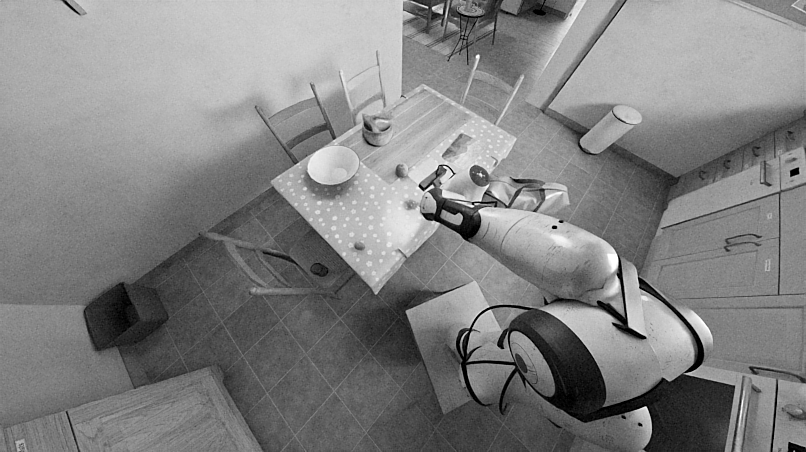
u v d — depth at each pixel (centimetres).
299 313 139.5
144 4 72.0
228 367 124.8
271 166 160.4
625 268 20.4
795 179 103.6
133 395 80.7
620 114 176.2
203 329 133.1
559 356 17.5
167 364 124.0
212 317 136.3
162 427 80.5
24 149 71.7
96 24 67.1
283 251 157.9
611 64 174.8
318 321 137.8
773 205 106.5
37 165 76.5
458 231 36.8
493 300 147.3
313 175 88.6
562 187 152.0
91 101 77.3
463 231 35.1
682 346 17.3
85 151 84.4
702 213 141.2
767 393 65.9
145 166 103.5
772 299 83.1
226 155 130.4
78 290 114.3
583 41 179.6
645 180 201.7
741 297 92.9
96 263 113.3
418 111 119.8
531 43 316.4
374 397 121.3
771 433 59.8
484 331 79.7
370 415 117.6
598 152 210.0
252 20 97.7
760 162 123.1
